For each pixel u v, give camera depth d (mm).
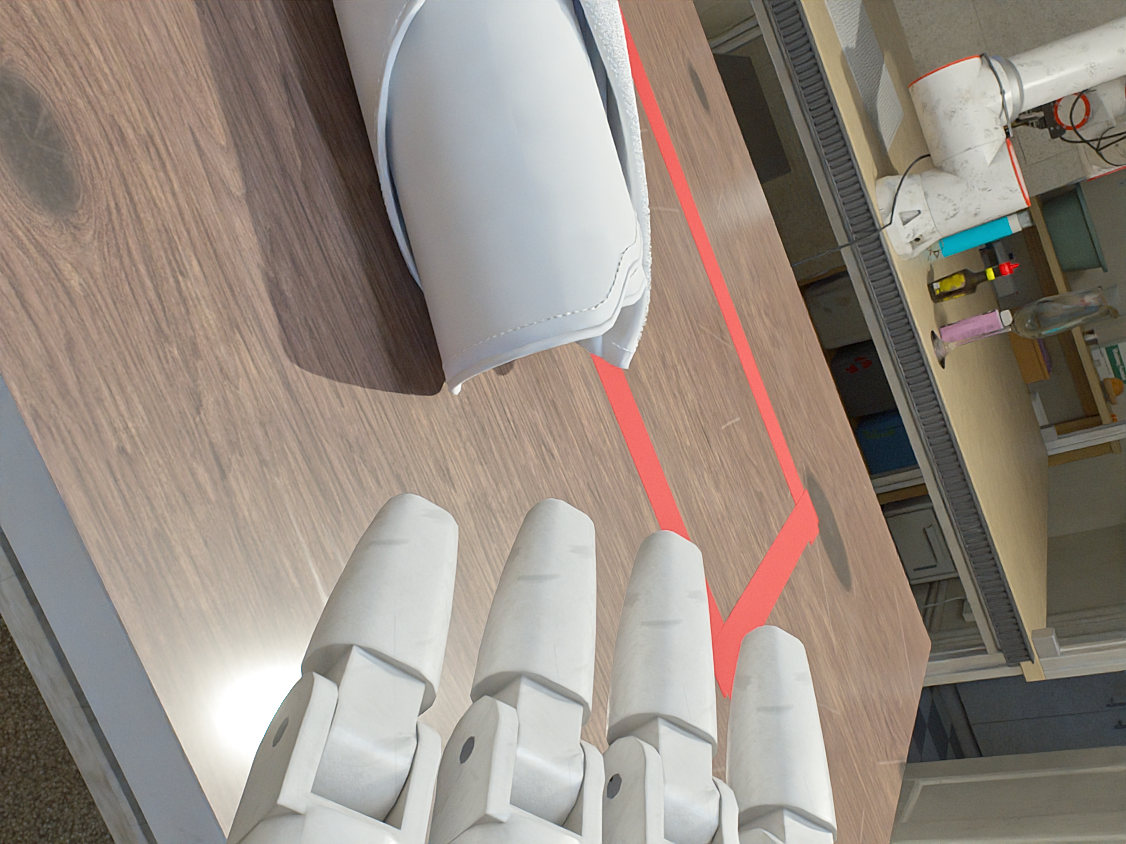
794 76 1581
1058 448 2754
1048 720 3751
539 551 122
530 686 108
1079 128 1975
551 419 444
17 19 268
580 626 116
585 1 358
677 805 110
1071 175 2816
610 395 498
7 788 968
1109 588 3365
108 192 277
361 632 97
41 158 262
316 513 309
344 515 319
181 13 320
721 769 488
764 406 689
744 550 589
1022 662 1730
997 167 1550
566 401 460
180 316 286
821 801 124
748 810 123
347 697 92
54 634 284
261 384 305
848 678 680
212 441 283
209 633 265
